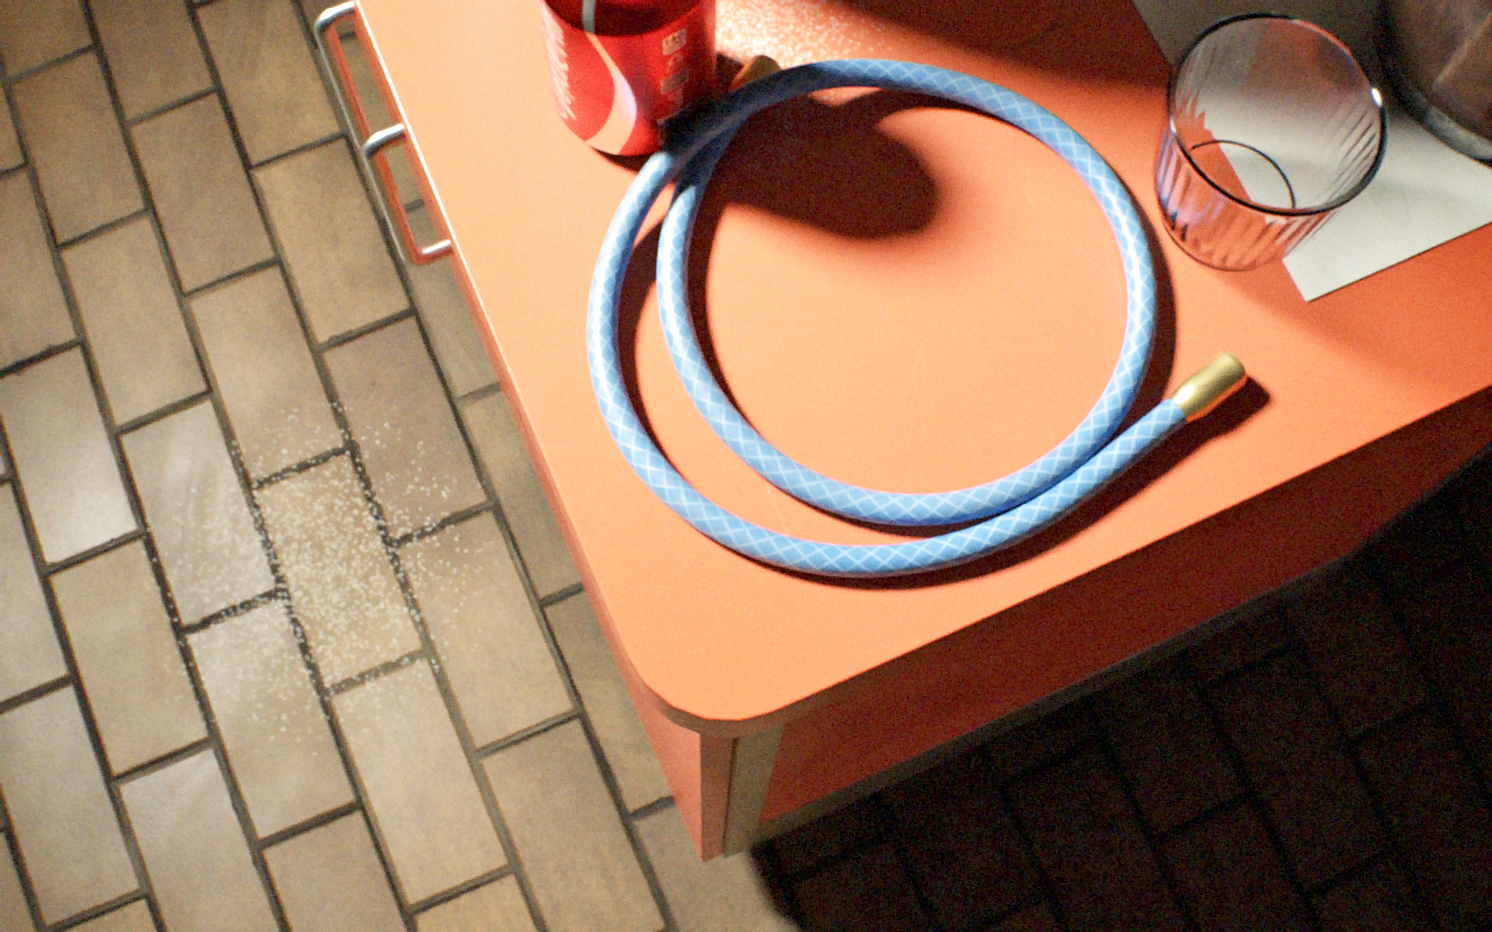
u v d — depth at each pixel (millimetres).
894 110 698
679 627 631
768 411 657
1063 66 706
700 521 632
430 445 1564
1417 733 1503
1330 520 1036
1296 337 672
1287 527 969
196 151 1650
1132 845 1469
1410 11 651
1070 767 1488
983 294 674
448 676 1500
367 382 1581
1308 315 675
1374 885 1461
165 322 1595
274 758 1475
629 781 1477
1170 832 1473
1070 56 708
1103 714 1503
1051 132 683
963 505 635
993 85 688
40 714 1480
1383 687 1515
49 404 1568
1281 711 1507
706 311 669
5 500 1538
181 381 1577
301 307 1602
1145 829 1473
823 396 659
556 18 601
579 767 1479
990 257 679
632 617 632
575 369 660
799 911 1446
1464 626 1534
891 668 648
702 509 632
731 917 1444
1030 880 1458
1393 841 1473
